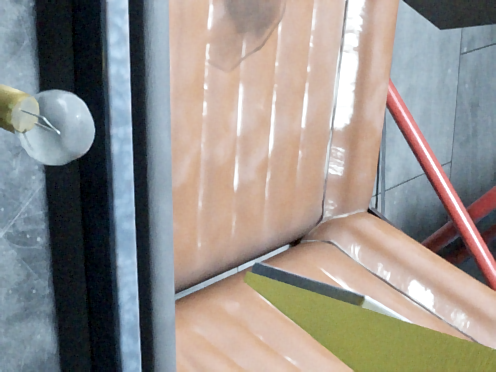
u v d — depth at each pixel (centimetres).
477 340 106.1
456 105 223.1
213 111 99.0
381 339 11.4
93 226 40.3
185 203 100.1
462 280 109.6
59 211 39.6
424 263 111.8
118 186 39.0
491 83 231.8
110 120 37.9
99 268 40.9
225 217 105.4
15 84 36.4
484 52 225.9
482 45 224.4
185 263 103.6
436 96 215.9
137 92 44.1
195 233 103.5
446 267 111.3
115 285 40.5
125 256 40.3
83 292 41.6
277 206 111.5
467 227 151.6
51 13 36.7
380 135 115.9
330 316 12.6
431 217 228.0
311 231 119.9
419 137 154.3
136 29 43.1
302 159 112.5
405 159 213.6
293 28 102.8
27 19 36.0
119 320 41.1
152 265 47.2
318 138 112.3
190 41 92.6
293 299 13.7
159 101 44.5
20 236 38.5
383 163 204.2
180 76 93.7
